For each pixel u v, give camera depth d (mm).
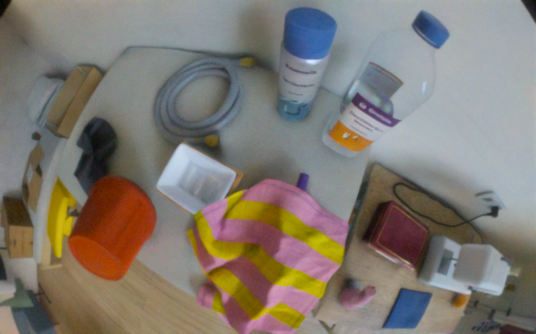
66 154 344
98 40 408
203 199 294
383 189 524
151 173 329
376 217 481
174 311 1109
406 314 433
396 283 465
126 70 387
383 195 521
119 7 249
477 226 489
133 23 318
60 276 1094
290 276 257
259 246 301
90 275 1131
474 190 343
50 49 478
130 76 381
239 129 342
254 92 358
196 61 352
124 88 374
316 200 317
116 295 1110
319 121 345
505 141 151
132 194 242
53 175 972
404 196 519
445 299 432
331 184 322
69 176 331
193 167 304
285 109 312
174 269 295
